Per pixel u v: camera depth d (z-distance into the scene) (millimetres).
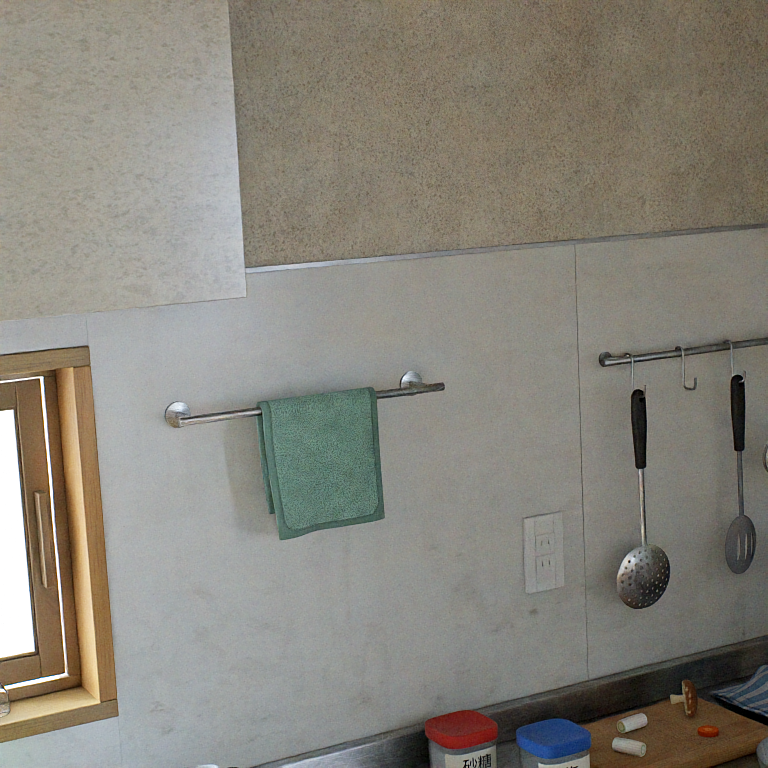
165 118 1589
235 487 2072
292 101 2054
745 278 2474
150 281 1601
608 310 2346
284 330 2082
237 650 2100
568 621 2374
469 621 2283
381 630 2210
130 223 1583
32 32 1512
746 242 2467
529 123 2242
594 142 2303
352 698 2198
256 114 2030
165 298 1611
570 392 2328
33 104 1521
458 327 2217
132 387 1984
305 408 2028
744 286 2475
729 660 2517
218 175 1625
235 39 2004
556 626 2364
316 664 2163
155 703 2049
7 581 2015
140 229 1589
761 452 2532
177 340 2007
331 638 2170
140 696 2037
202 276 1628
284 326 2081
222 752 2106
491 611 2301
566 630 2374
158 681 2047
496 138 2217
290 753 2158
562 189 2284
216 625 2080
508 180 2235
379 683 2218
